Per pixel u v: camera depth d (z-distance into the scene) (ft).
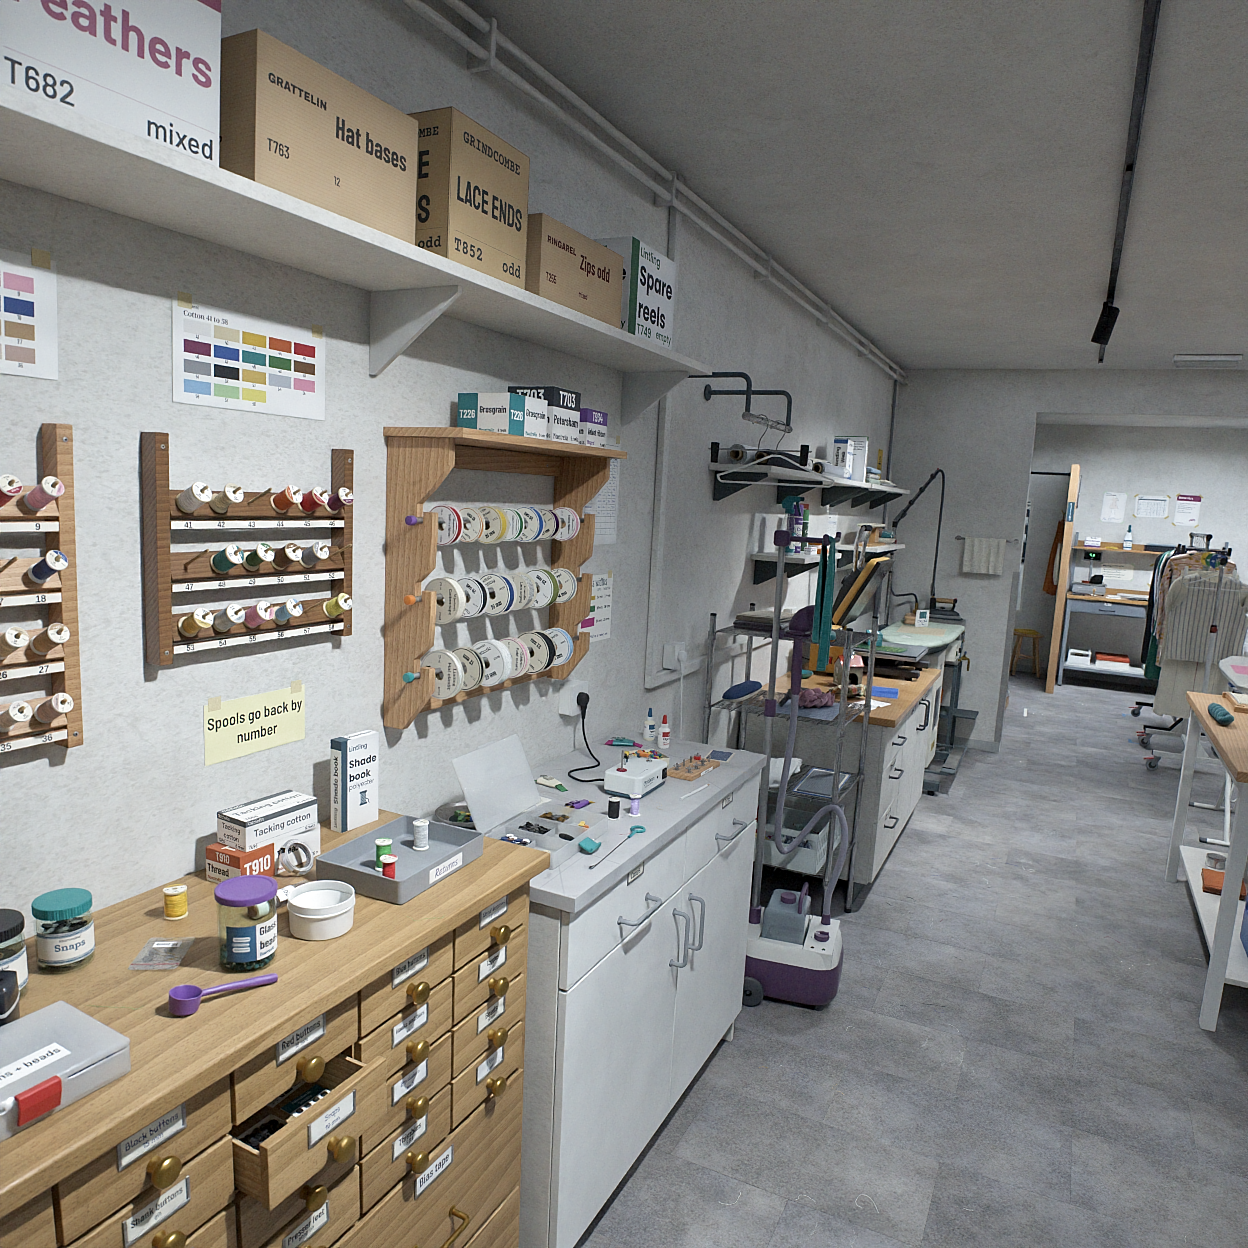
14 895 3.814
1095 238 9.902
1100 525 29.437
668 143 7.987
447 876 4.740
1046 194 8.651
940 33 5.815
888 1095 8.077
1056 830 15.257
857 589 14.323
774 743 12.259
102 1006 3.384
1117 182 8.196
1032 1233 6.514
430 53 5.545
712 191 9.195
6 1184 2.484
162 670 4.368
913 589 20.576
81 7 2.952
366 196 4.221
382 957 3.901
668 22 5.896
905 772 13.541
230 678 4.743
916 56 6.145
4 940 3.287
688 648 10.523
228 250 4.428
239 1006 3.458
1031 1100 8.072
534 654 6.879
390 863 4.521
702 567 10.638
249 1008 3.449
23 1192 2.517
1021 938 11.254
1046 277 11.680
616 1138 6.279
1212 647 18.508
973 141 7.523
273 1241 3.558
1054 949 10.994
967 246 10.555
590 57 6.444
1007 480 19.441
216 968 3.717
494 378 6.552
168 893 4.068
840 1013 9.391
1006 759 19.603
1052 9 5.424
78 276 3.774
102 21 3.021
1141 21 5.470
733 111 7.239
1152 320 13.702
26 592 3.734
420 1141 4.414
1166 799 17.257
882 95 6.783
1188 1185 7.037
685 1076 7.476
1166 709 20.068
